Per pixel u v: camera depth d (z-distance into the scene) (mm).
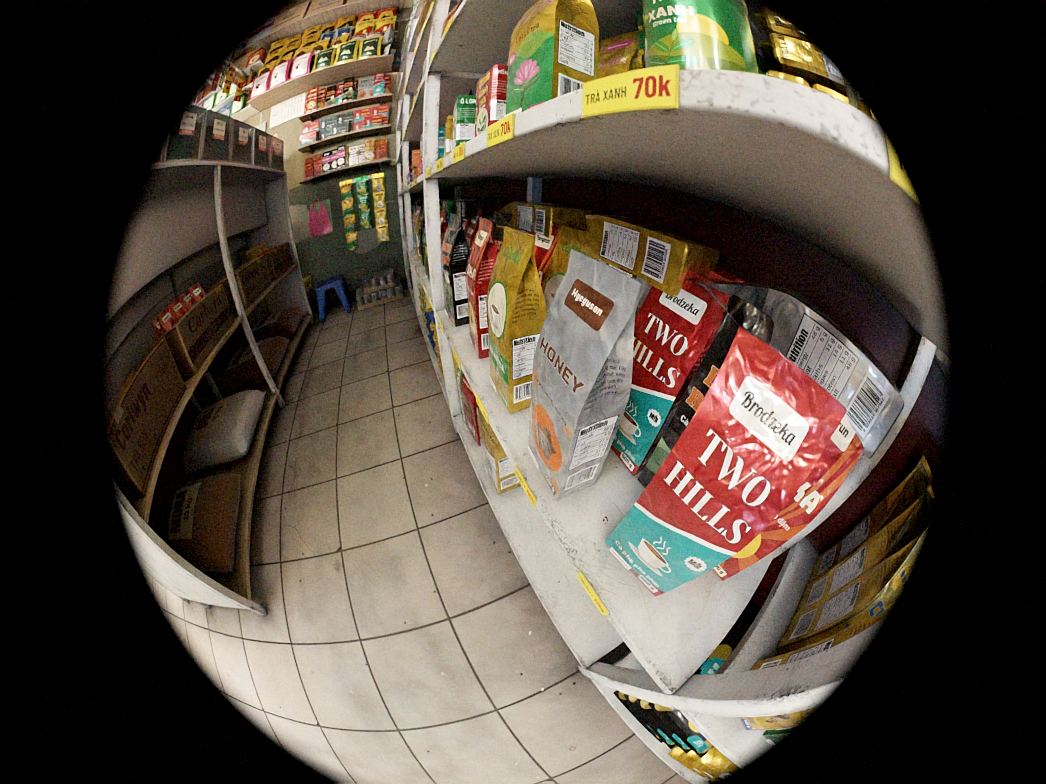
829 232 85
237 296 654
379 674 338
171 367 240
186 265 406
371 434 1006
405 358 1445
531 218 466
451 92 484
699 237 335
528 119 132
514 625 527
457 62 310
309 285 1749
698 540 152
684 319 245
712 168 120
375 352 1485
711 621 172
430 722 253
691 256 228
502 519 692
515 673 414
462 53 273
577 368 220
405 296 2191
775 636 115
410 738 188
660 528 184
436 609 539
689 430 159
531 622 535
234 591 257
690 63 51
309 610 413
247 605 253
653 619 193
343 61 627
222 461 565
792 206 97
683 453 161
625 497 321
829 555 139
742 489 123
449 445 1005
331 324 1789
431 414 1126
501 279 349
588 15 80
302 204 1400
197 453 458
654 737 163
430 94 377
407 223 1280
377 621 469
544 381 272
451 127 389
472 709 313
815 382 89
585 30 93
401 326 1745
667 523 176
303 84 611
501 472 684
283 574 464
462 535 732
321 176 1294
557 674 411
